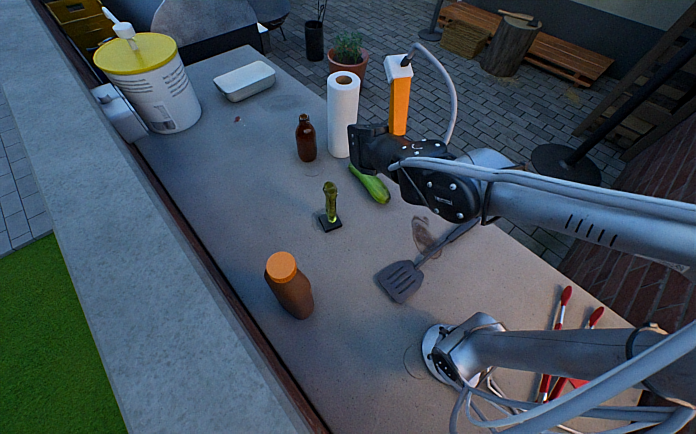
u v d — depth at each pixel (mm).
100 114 536
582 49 2701
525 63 2810
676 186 1128
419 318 572
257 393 288
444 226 700
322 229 684
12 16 744
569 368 260
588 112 2378
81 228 391
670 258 166
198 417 276
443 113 2309
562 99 2475
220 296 350
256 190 747
